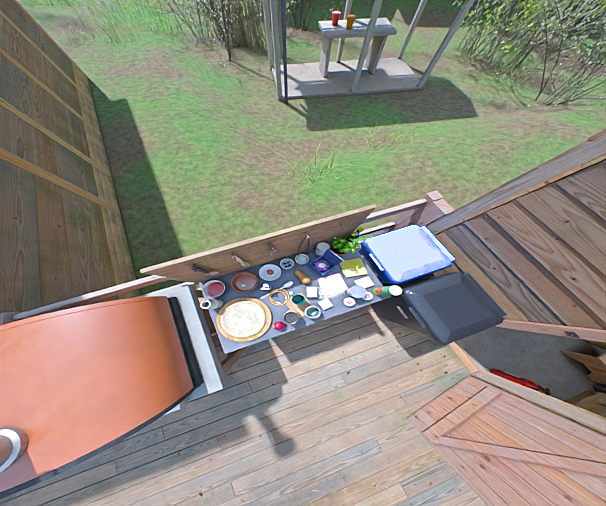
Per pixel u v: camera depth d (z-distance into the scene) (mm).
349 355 1698
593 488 792
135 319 778
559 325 879
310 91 3785
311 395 1587
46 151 1709
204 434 1492
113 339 698
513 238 881
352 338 1750
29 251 1204
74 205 1700
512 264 939
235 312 965
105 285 1586
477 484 966
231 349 921
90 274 1511
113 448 1461
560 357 1693
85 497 1362
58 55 2739
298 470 1419
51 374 593
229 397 1582
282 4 2467
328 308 993
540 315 937
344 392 1596
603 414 1368
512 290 998
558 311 863
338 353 1704
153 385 701
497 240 949
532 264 868
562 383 1620
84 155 2164
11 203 1246
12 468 500
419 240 1153
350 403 1567
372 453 1452
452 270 1284
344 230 926
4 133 1436
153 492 1371
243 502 1350
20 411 546
